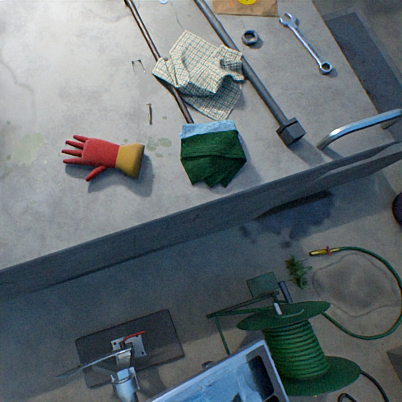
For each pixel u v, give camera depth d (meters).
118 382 0.907
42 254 0.804
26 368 1.646
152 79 0.912
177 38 0.942
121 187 0.838
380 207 1.775
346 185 1.812
